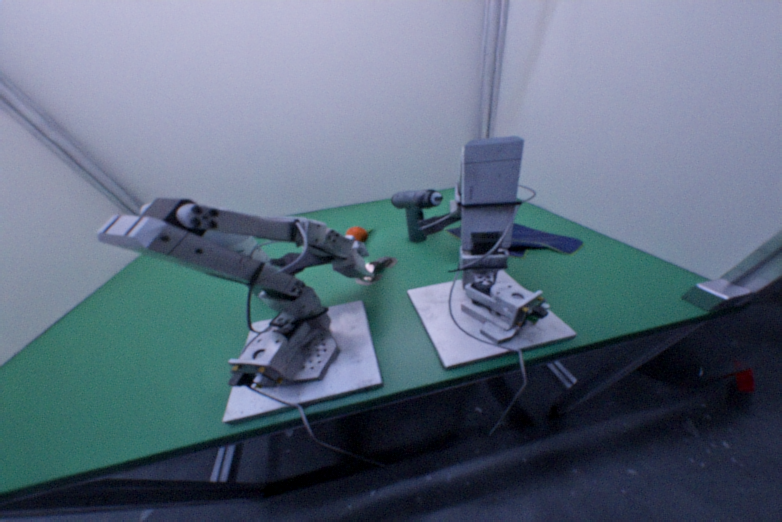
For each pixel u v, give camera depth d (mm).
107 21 471
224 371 333
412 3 542
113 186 635
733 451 733
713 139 329
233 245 362
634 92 392
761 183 304
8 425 300
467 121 744
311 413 275
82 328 442
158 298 497
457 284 413
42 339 428
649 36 354
